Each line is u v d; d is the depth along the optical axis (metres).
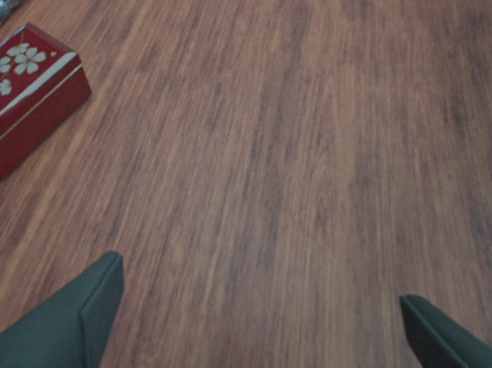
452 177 0.247
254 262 0.239
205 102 0.325
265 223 0.252
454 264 0.220
